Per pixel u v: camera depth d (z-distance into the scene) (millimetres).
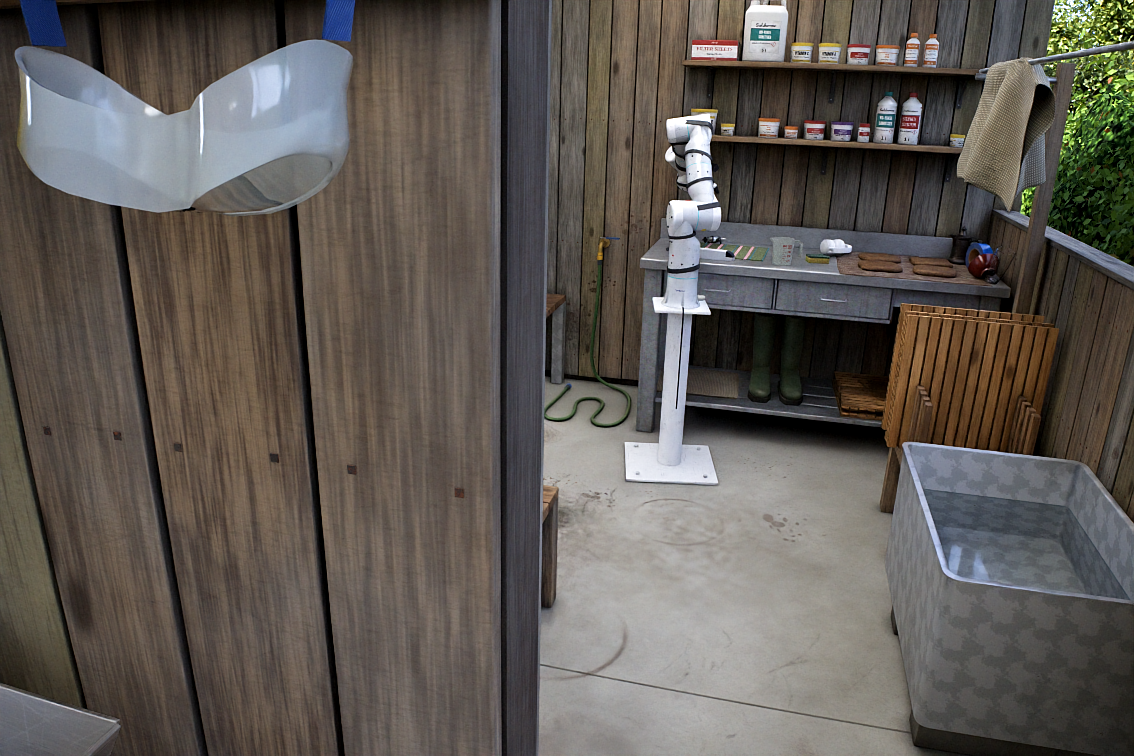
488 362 469
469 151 433
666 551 2875
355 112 443
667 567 2775
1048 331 2662
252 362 513
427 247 456
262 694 607
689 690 2187
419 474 505
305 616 569
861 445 3812
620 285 4360
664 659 2310
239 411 528
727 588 2660
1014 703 1783
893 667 2286
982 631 1748
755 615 2520
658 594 2620
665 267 3605
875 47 3683
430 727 570
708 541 2946
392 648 556
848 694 2177
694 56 3706
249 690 610
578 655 2320
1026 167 2334
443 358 475
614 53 3999
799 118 3867
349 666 572
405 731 578
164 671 626
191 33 455
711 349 4335
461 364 473
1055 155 2807
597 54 4020
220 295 504
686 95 3972
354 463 516
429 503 510
